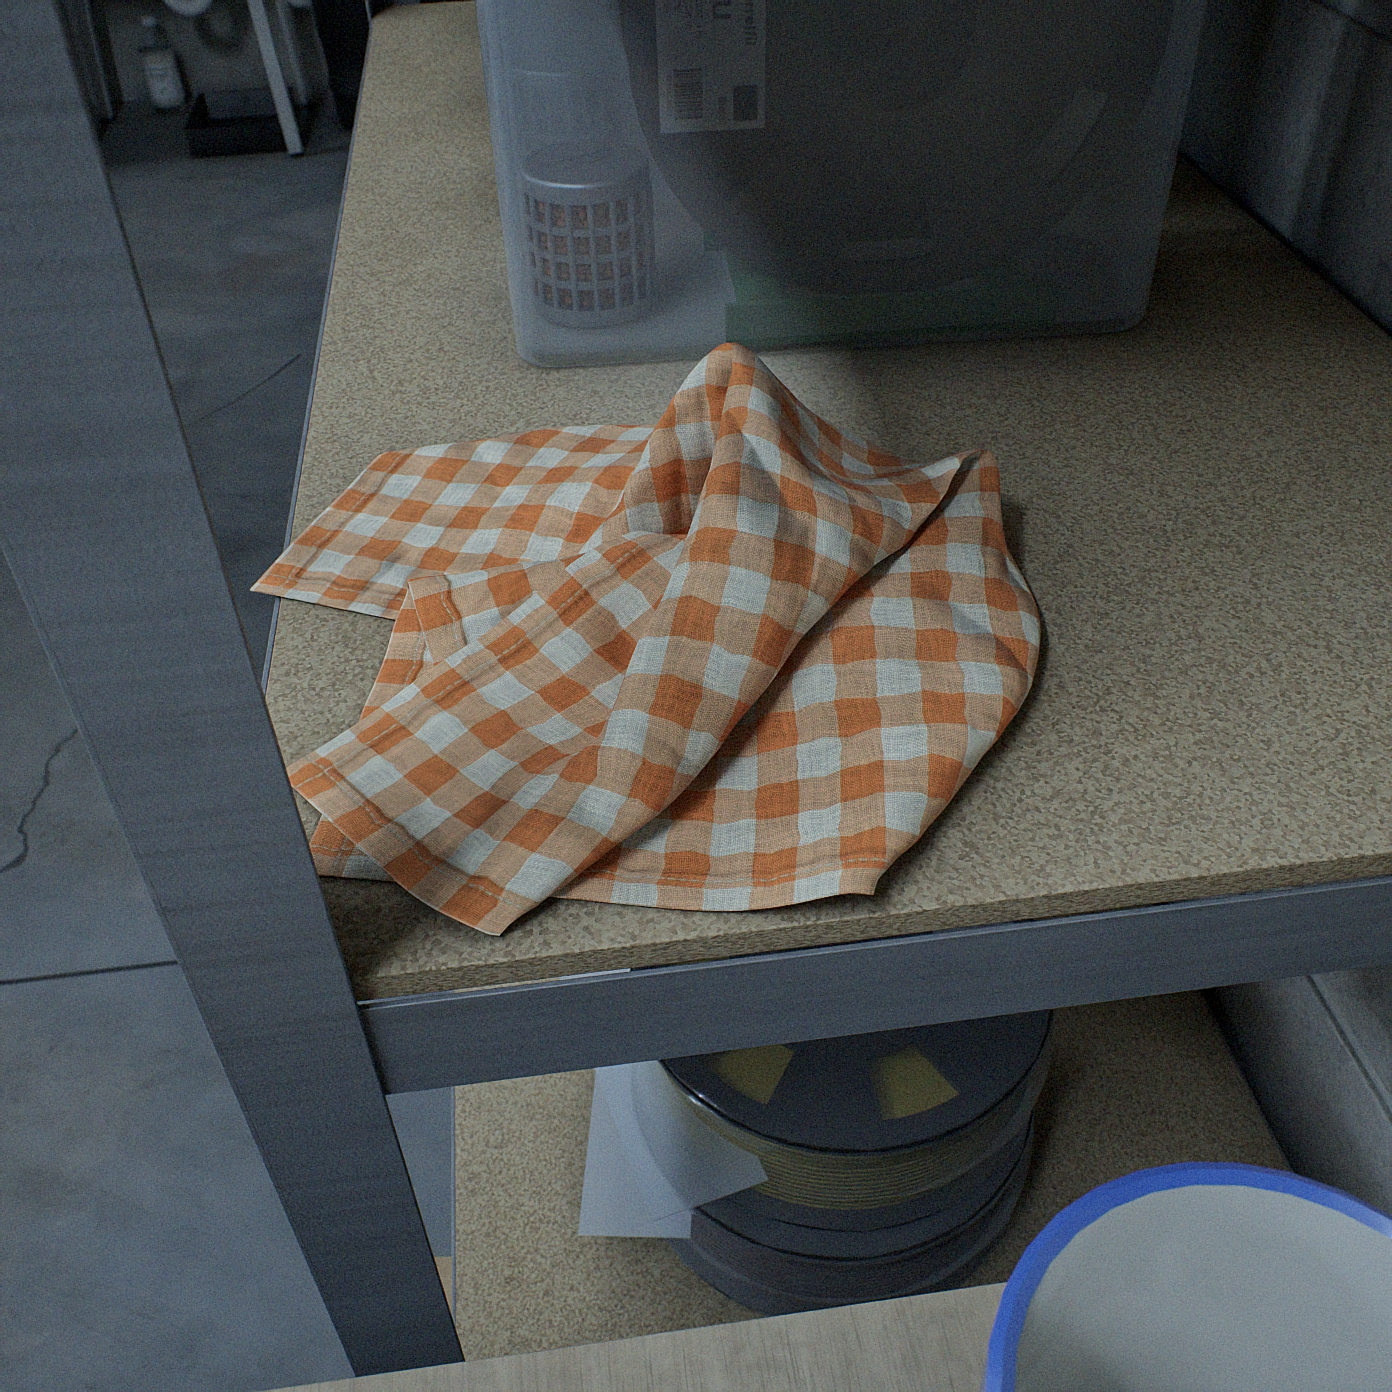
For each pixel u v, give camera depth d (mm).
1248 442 494
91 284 205
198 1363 1163
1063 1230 211
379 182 711
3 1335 1185
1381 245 572
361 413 526
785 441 392
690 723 349
